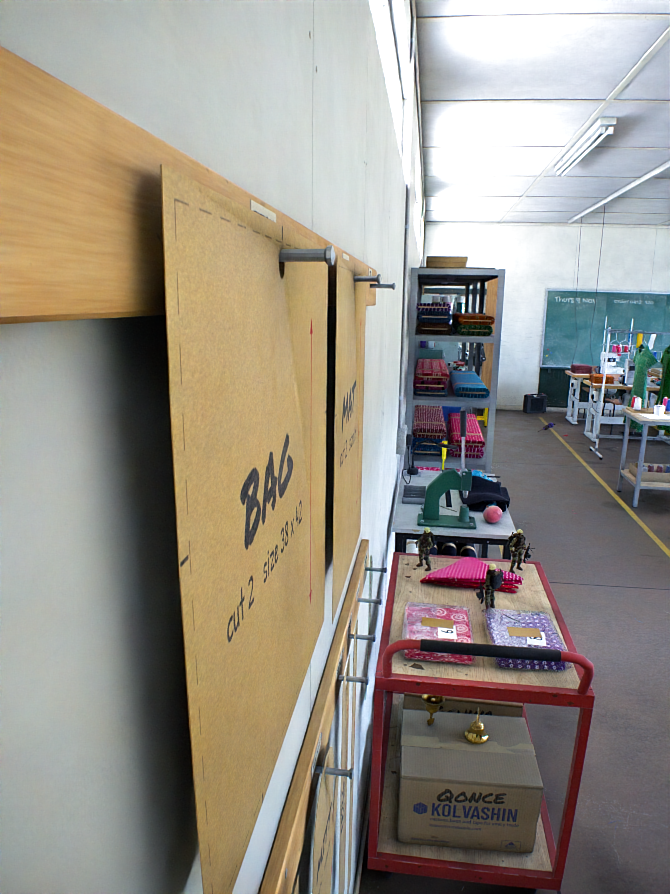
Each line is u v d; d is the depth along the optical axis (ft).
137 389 0.860
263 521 1.216
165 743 1.009
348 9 2.607
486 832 5.483
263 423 1.180
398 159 6.744
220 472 0.940
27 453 0.621
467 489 7.969
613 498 17.824
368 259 3.961
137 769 0.904
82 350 0.714
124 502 0.837
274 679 1.377
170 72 0.898
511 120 13.485
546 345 31.561
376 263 4.560
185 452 0.796
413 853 5.513
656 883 5.681
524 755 5.689
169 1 0.874
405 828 5.576
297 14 1.676
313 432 1.724
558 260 30.548
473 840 5.522
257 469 1.153
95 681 0.775
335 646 3.012
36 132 0.513
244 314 1.022
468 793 5.398
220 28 1.091
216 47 1.078
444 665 5.163
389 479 7.941
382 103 4.466
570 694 4.765
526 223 30.313
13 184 0.490
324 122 2.178
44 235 0.537
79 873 0.740
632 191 21.223
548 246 30.466
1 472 0.581
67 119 0.557
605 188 20.911
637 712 8.306
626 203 23.754
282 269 1.430
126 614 0.855
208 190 0.826
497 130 14.328
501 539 7.830
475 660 5.237
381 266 5.037
